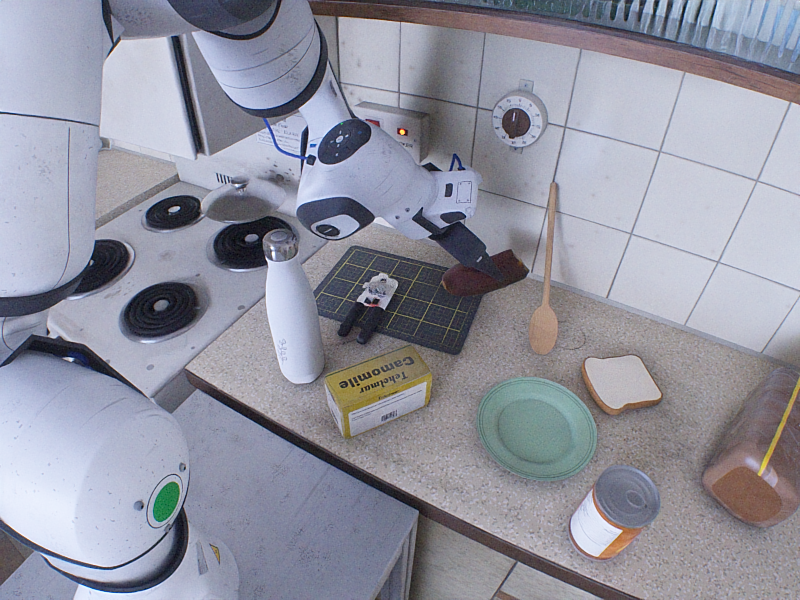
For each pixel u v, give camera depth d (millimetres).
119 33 255
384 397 619
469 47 724
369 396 607
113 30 250
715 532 528
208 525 538
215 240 1004
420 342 784
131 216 1114
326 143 540
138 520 215
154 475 225
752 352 766
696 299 775
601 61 638
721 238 693
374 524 550
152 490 222
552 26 395
